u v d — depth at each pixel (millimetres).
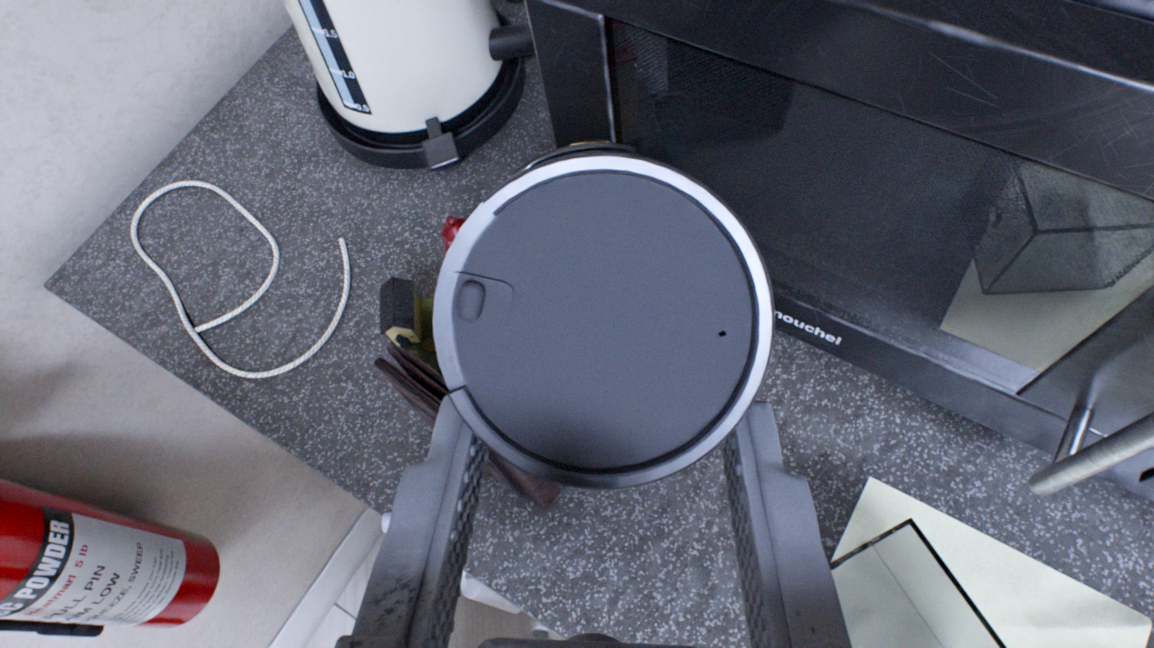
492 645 93
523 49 539
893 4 238
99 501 759
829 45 261
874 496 430
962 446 436
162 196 605
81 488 731
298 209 580
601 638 96
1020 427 404
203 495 897
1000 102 243
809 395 461
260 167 605
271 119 626
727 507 439
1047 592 397
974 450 434
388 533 149
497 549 446
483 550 447
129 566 670
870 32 247
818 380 465
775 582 138
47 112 547
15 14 501
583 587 430
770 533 147
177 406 794
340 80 523
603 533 442
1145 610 388
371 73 509
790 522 148
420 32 491
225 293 555
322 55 509
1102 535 406
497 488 462
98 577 636
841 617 132
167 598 730
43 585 585
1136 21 223
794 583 137
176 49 611
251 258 566
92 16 544
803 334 451
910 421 446
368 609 135
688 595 421
